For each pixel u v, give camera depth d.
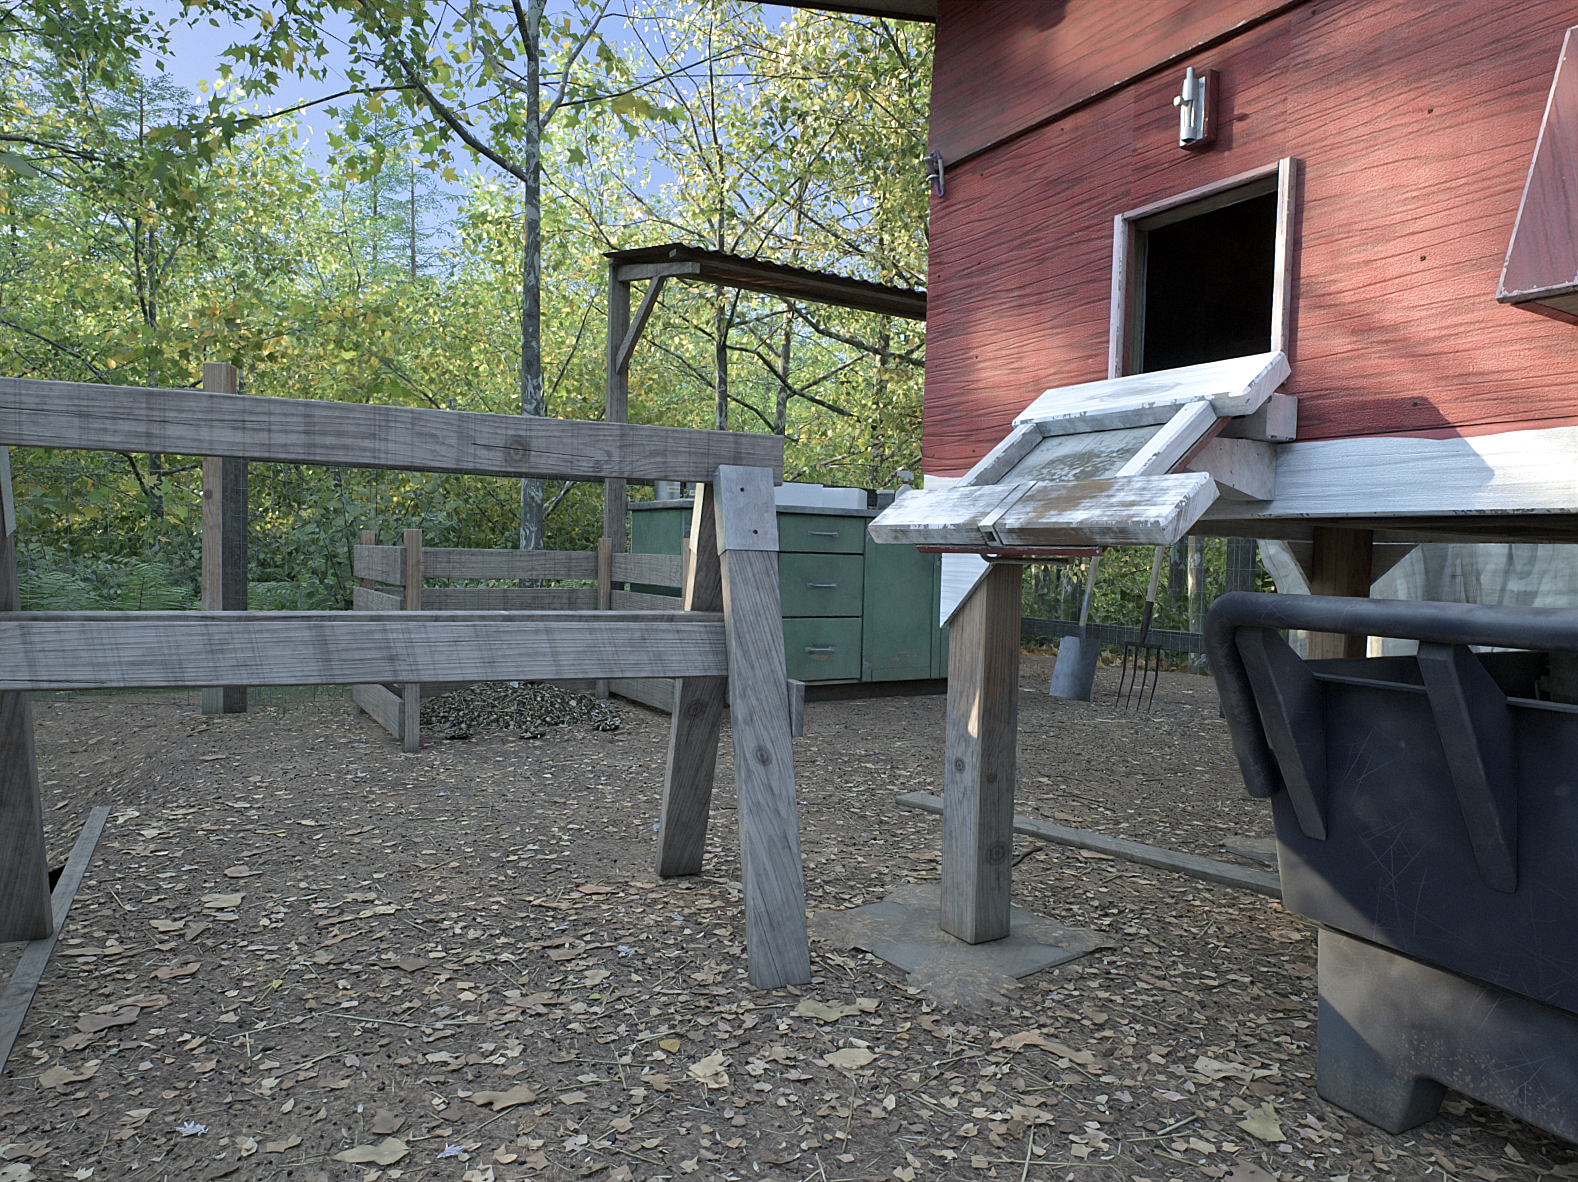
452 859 2.125
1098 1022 1.450
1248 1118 1.205
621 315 4.469
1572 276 0.823
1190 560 6.362
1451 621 0.910
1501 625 0.874
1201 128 1.254
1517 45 0.981
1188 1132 1.178
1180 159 1.307
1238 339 2.167
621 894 1.929
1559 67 0.902
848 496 4.667
